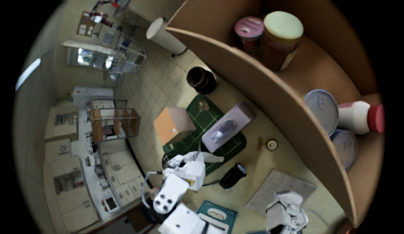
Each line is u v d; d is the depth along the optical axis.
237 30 0.147
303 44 0.114
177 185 0.116
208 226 0.081
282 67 0.144
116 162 1.780
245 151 0.250
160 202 0.087
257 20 0.117
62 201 0.553
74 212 0.634
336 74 0.080
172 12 0.777
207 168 0.317
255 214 0.244
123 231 2.341
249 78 0.093
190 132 0.310
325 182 0.069
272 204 0.173
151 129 1.693
